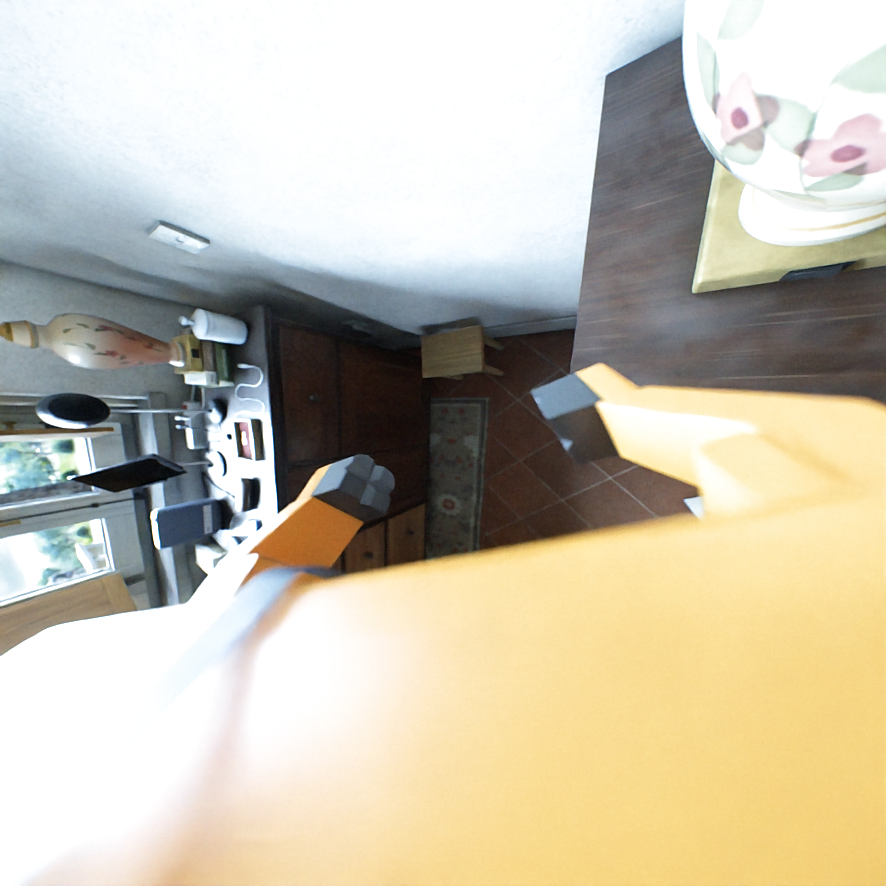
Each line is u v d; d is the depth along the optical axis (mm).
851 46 81
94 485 833
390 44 283
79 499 1024
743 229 234
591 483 1239
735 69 103
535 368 1300
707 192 263
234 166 433
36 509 944
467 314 1085
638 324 303
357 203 506
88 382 895
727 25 96
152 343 768
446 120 356
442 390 1575
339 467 76
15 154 421
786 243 221
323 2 254
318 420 969
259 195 492
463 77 309
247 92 330
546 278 774
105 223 581
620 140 291
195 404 1043
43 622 907
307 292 911
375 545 1289
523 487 1403
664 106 271
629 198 293
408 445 1398
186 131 379
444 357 1198
